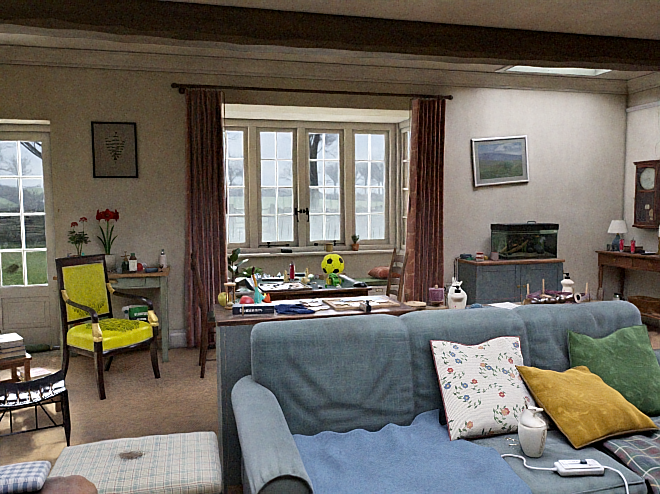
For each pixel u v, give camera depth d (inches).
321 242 252.86
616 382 92.26
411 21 159.59
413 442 80.79
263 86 205.68
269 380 85.76
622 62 178.62
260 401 79.16
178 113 198.98
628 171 245.77
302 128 244.92
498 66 213.70
